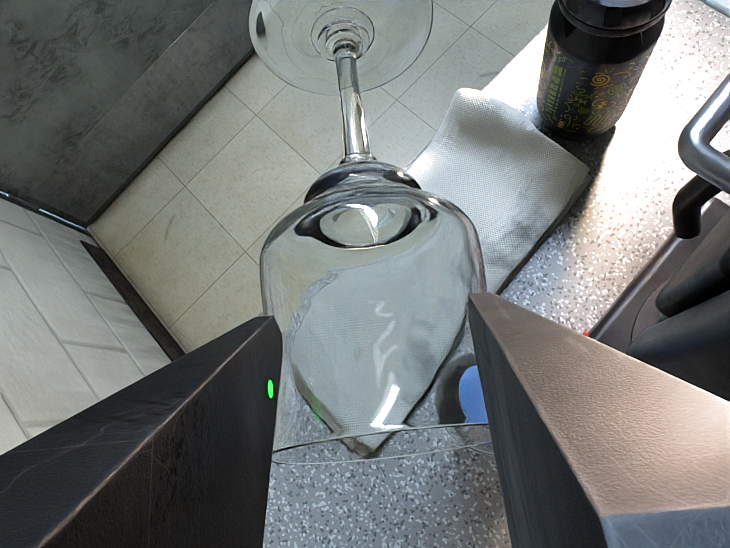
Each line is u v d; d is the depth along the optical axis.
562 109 0.404
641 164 0.435
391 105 1.489
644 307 0.371
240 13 1.494
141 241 1.562
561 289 0.425
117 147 1.490
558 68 0.367
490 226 0.439
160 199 1.584
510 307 0.111
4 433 0.693
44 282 1.125
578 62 0.345
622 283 0.416
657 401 0.060
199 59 1.497
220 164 1.567
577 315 0.417
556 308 0.422
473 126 0.442
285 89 1.583
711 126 0.159
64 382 0.894
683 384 0.063
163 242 1.544
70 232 1.487
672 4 0.464
